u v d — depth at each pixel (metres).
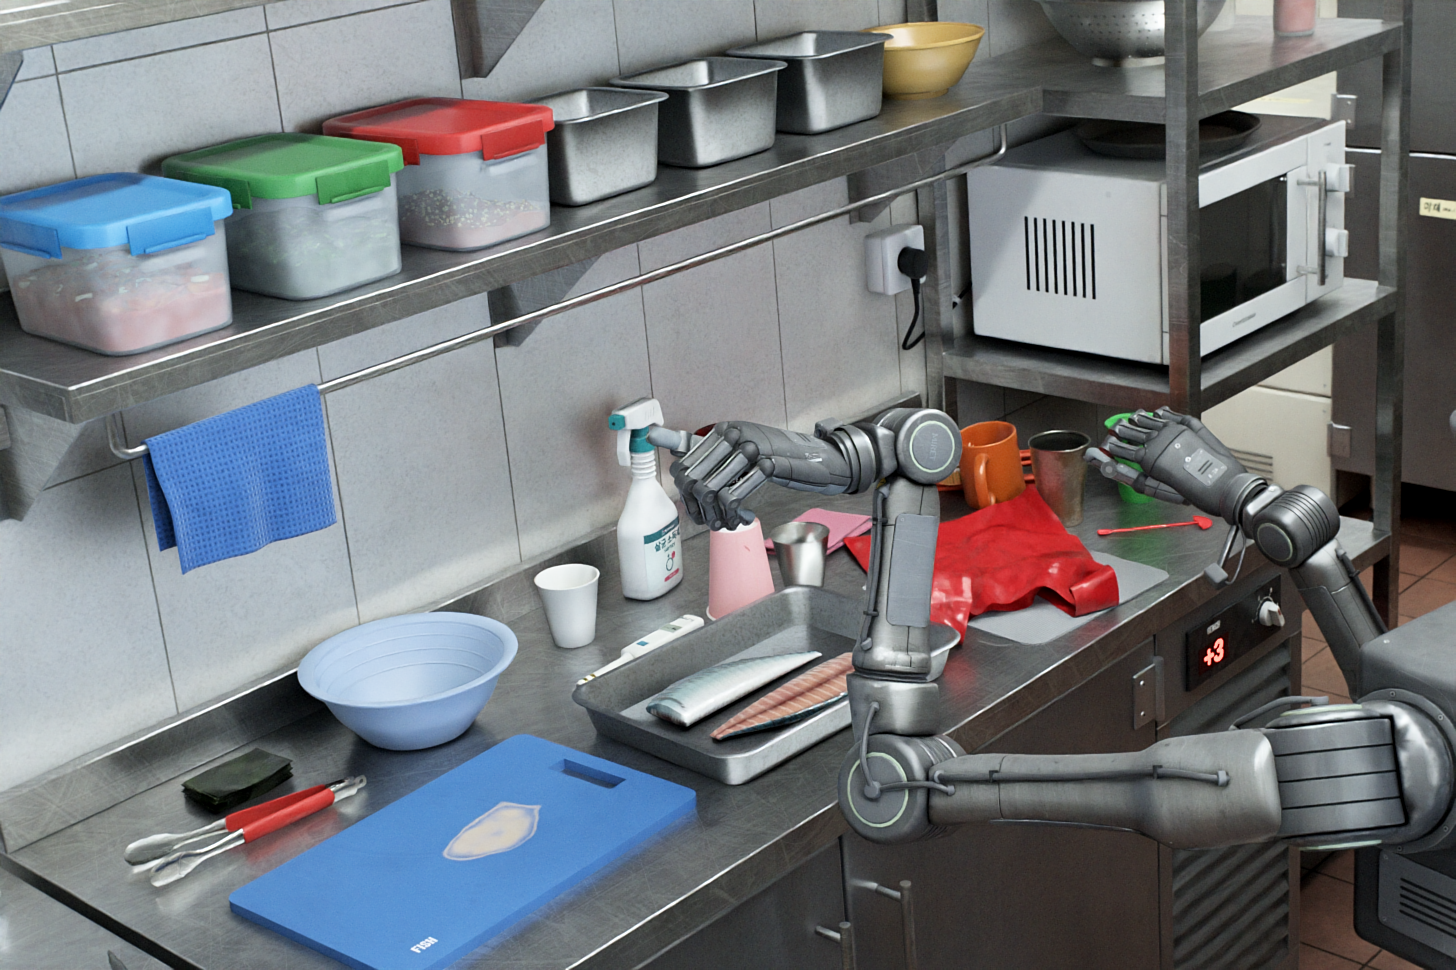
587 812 2.147
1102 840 2.555
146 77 2.173
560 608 2.529
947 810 1.989
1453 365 4.538
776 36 2.840
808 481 1.987
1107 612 2.524
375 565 2.502
